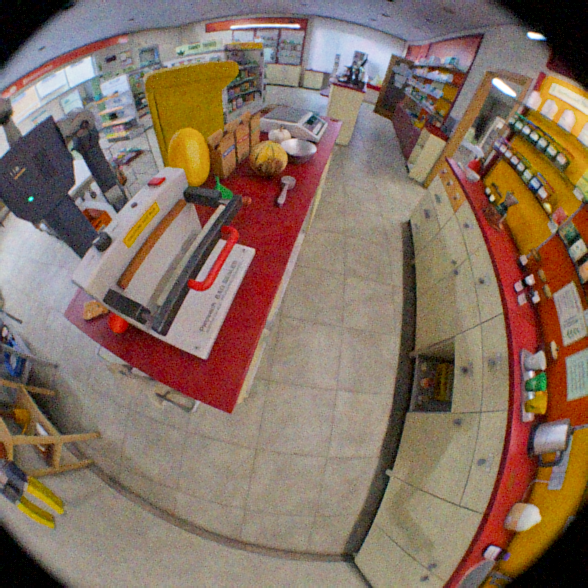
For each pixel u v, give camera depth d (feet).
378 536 2.107
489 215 2.802
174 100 3.142
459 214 3.640
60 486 1.260
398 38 8.823
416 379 3.975
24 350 2.565
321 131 3.013
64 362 3.545
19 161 0.640
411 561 1.082
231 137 1.983
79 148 1.370
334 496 3.090
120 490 2.383
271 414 3.840
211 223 1.153
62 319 4.024
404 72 9.587
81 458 2.464
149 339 1.394
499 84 4.473
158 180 1.040
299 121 2.782
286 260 1.810
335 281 5.336
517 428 1.220
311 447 3.588
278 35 11.295
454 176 3.884
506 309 1.993
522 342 1.750
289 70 14.679
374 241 6.137
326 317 4.877
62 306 4.184
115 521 1.464
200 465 3.193
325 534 2.613
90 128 1.274
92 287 0.773
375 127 11.961
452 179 3.981
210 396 1.278
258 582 1.282
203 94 3.371
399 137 10.760
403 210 7.139
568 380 1.024
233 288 1.575
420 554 1.088
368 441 3.679
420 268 5.133
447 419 2.500
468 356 2.611
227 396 1.292
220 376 1.346
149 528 1.791
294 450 3.540
